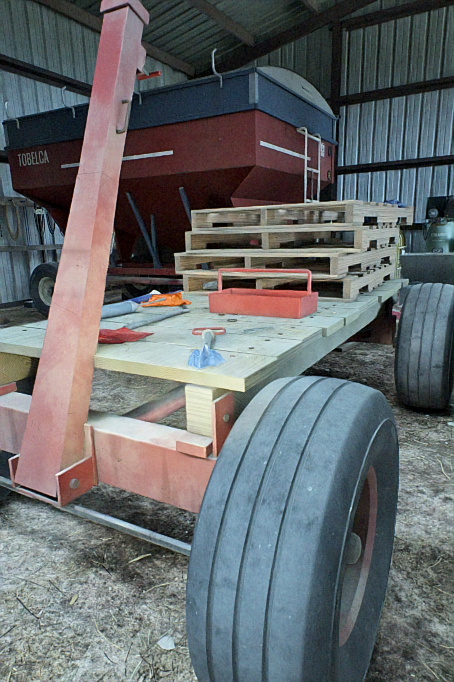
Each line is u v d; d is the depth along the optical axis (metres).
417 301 2.797
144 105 4.987
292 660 0.804
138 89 10.152
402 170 9.824
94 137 1.484
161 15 9.203
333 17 9.680
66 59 8.459
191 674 1.274
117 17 1.502
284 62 10.552
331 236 10.645
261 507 0.868
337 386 1.092
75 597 1.545
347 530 0.868
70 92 8.593
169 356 1.424
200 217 2.861
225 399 1.245
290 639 0.802
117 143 1.498
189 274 2.781
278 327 1.803
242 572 0.851
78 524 1.937
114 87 1.469
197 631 0.900
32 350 1.606
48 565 1.705
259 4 9.492
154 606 1.504
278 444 0.942
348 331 2.343
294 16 10.258
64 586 1.602
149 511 2.010
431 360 2.673
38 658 1.338
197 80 4.598
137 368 1.377
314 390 1.064
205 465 1.245
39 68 7.782
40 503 2.097
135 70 1.538
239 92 4.431
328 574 0.823
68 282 1.455
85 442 1.453
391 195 10.016
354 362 4.141
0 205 7.433
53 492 1.367
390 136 9.788
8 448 1.701
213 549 0.884
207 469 1.245
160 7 8.939
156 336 1.705
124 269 6.548
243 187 4.864
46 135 5.788
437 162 9.458
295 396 1.046
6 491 2.085
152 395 3.440
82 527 1.916
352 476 0.900
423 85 9.140
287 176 5.276
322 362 4.168
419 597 1.515
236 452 0.959
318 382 1.137
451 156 9.149
